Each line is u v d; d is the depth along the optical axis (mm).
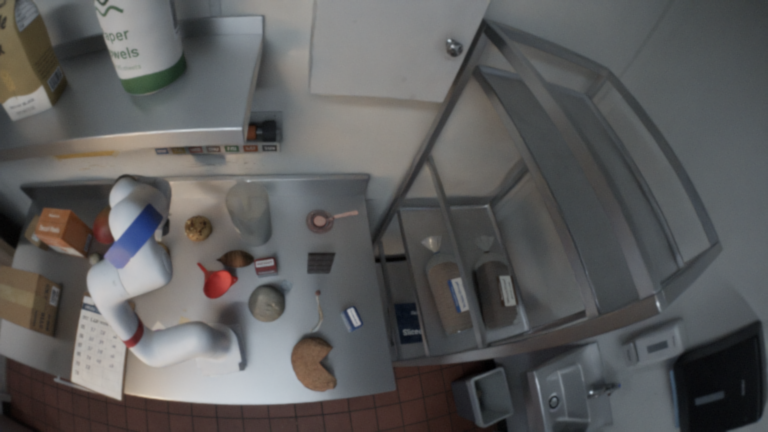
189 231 843
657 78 624
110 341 616
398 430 1336
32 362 463
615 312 260
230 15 489
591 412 738
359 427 1321
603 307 330
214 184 904
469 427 1378
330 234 975
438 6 427
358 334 811
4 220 850
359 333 813
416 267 1024
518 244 1440
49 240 608
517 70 436
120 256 365
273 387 681
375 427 1332
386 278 1323
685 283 226
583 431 698
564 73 707
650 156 701
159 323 695
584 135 333
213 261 844
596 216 431
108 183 796
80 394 985
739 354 228
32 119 314
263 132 715
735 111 345
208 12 470
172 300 747
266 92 675
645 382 597
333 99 728
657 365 570
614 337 797
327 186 1009
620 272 372
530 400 819
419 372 1551
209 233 880
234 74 443
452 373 1570
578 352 885
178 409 1163
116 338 627
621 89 574
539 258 1280
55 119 325
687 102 523
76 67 403
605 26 552
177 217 895
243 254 828
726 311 357
